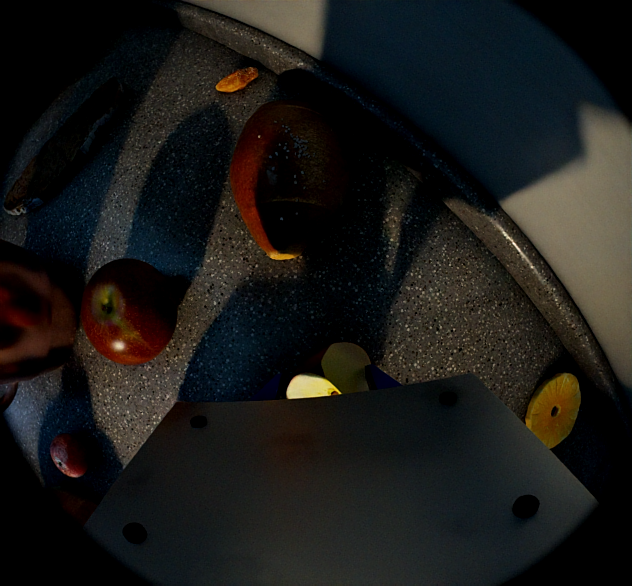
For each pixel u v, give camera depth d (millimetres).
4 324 99
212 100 219
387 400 102
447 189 206
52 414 173
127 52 221
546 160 133
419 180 225
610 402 197
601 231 130
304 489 63
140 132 210
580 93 83
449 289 217
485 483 54
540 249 192
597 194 117
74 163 190
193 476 67
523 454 59
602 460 214
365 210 218
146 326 146
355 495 60
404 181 224
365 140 225
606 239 130
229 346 198
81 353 185
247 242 208
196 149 212
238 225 208
